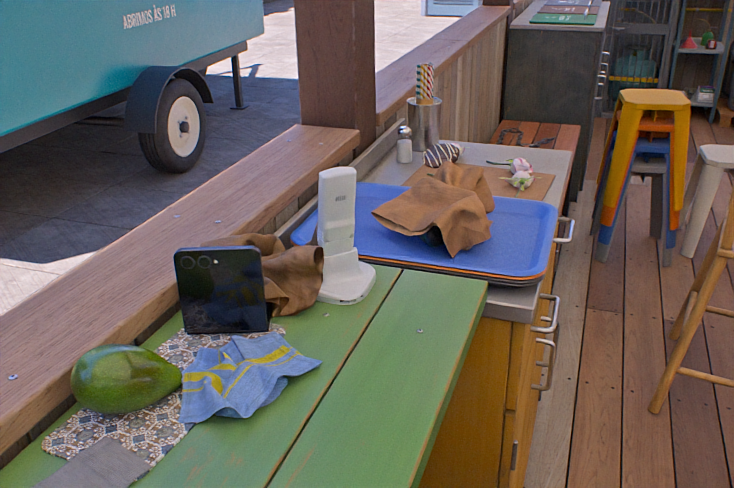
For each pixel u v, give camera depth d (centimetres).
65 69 336.7
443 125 241.3
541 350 176.3
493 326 105.8
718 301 275.4
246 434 70.6
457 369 82.1
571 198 370.5
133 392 69.5
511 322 104.6
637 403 219.4
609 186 294.5
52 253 325.0
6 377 71.8
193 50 448.9
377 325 88.9
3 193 397.5
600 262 307.4
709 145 312.6
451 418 116.1
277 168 129.6
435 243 112.3
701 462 195.7
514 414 112.2
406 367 80.6
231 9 492.5
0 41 296.6
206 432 71.0
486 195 125.3
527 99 356.2
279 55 773.0
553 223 119.2
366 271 98.9
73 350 76.1
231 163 438.8
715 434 206.0
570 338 253.3
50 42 325.1
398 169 157.5
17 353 75.8
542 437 206.0
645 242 325.0
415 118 165.1
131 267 93.9
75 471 65.8
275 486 64.2
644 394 223.4
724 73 527.9
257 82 649.7
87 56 351.0
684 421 211.4
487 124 333.5
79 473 65.6
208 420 72.7
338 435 70.3
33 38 314.5
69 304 85.2
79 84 347.5
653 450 200.3
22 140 334.5
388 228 117.1
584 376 232.5
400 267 108.9
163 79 387.1
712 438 204.4
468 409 114.1
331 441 69.5
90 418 72.8
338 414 73.2
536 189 143.7
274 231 121.9
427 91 163.8
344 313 91.7
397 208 117.8
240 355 81.5
